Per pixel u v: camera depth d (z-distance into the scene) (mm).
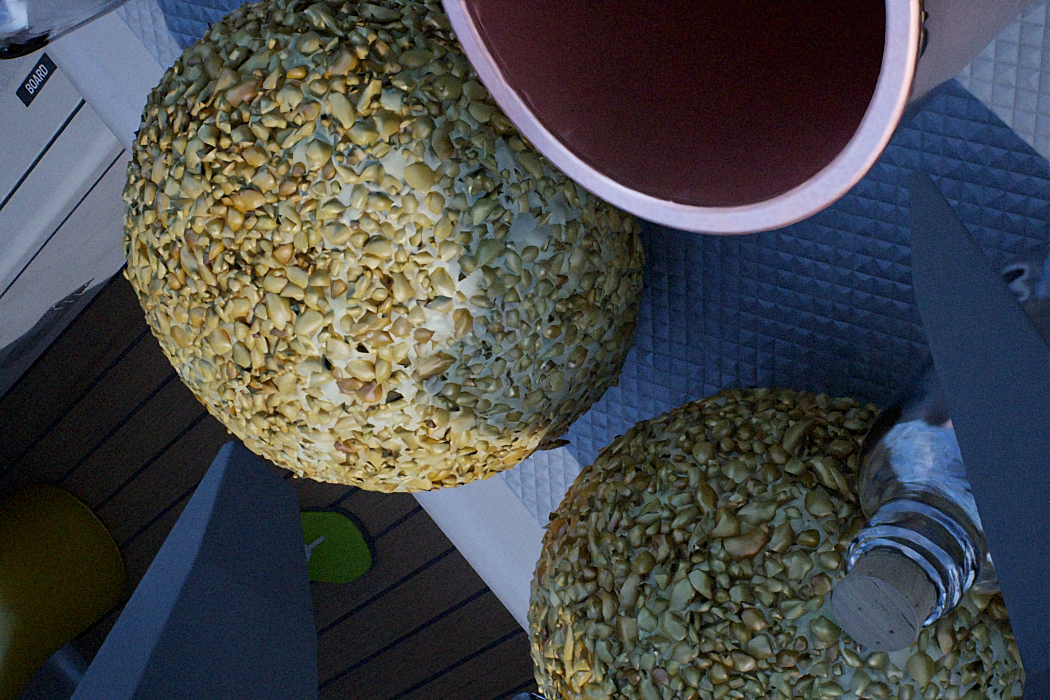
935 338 148
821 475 372
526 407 402
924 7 271
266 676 189
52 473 2447
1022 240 387
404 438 397
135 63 510
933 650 367
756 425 384
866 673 364
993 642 373
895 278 409
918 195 162
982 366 143
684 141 326
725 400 400
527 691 2130
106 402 2303
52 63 1338
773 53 351
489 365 390
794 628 365
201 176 384
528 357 392
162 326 406
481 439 405
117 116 525
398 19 389
